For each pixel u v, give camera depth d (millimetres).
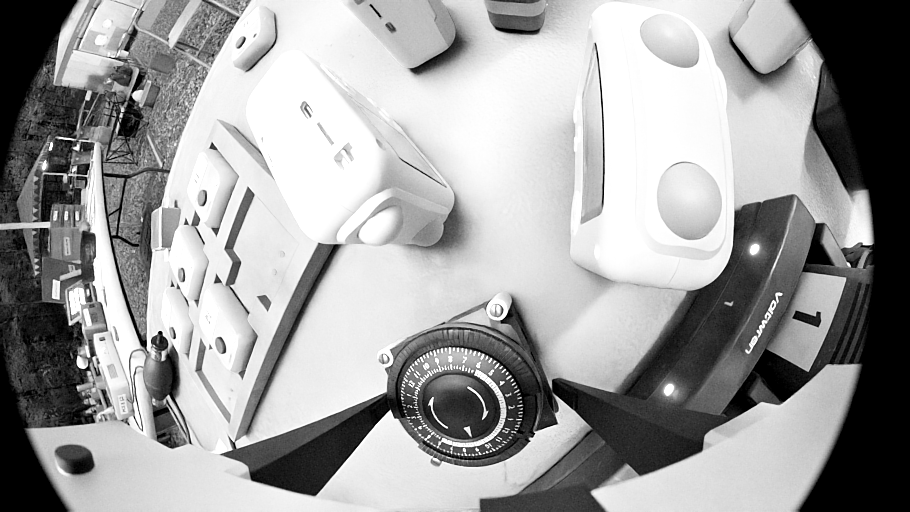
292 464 53
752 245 80
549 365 145
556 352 143
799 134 73
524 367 104
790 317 59
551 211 141
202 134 256
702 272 52
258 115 92
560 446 143
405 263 170
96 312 596
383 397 128
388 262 174
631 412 59
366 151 77
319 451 66
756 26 54
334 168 79
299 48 197
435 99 159
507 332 116
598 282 134
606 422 73
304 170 83
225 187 192
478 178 153
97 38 2736
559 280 142
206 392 240
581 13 123
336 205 83
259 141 94
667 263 55
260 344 192
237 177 201
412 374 119
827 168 62
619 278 64
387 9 104
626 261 60
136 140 2260
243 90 225
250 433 248
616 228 61
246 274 207
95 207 693
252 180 187
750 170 96
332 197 81
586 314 137
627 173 58
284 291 178
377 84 172
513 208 148
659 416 50
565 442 142
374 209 88
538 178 142
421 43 134
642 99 52
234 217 197
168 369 291
